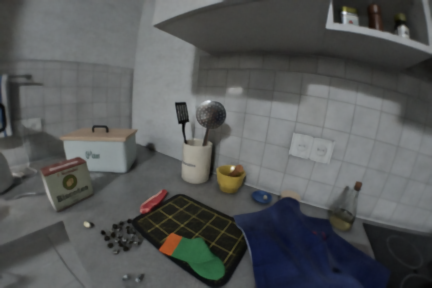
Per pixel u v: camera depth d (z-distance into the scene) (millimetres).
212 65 630
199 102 702
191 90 724
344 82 386
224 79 615
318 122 460
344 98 397
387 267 184
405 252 197
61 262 288
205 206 478
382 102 324
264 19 286
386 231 303
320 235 346
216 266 269
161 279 227
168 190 546
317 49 371
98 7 578
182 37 445
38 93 473
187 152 587
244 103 591
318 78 431
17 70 341
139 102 973
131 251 274
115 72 841
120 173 608
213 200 520
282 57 478
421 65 206
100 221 333
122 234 314
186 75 724
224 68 602
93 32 626
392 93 297
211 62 630
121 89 916
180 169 732
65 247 310
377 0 184
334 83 405
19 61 335
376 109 341
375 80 324
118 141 566
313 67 431
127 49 862
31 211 257
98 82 763
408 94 261
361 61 331
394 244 242
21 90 388
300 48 401
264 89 539
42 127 530
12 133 377
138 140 1054
